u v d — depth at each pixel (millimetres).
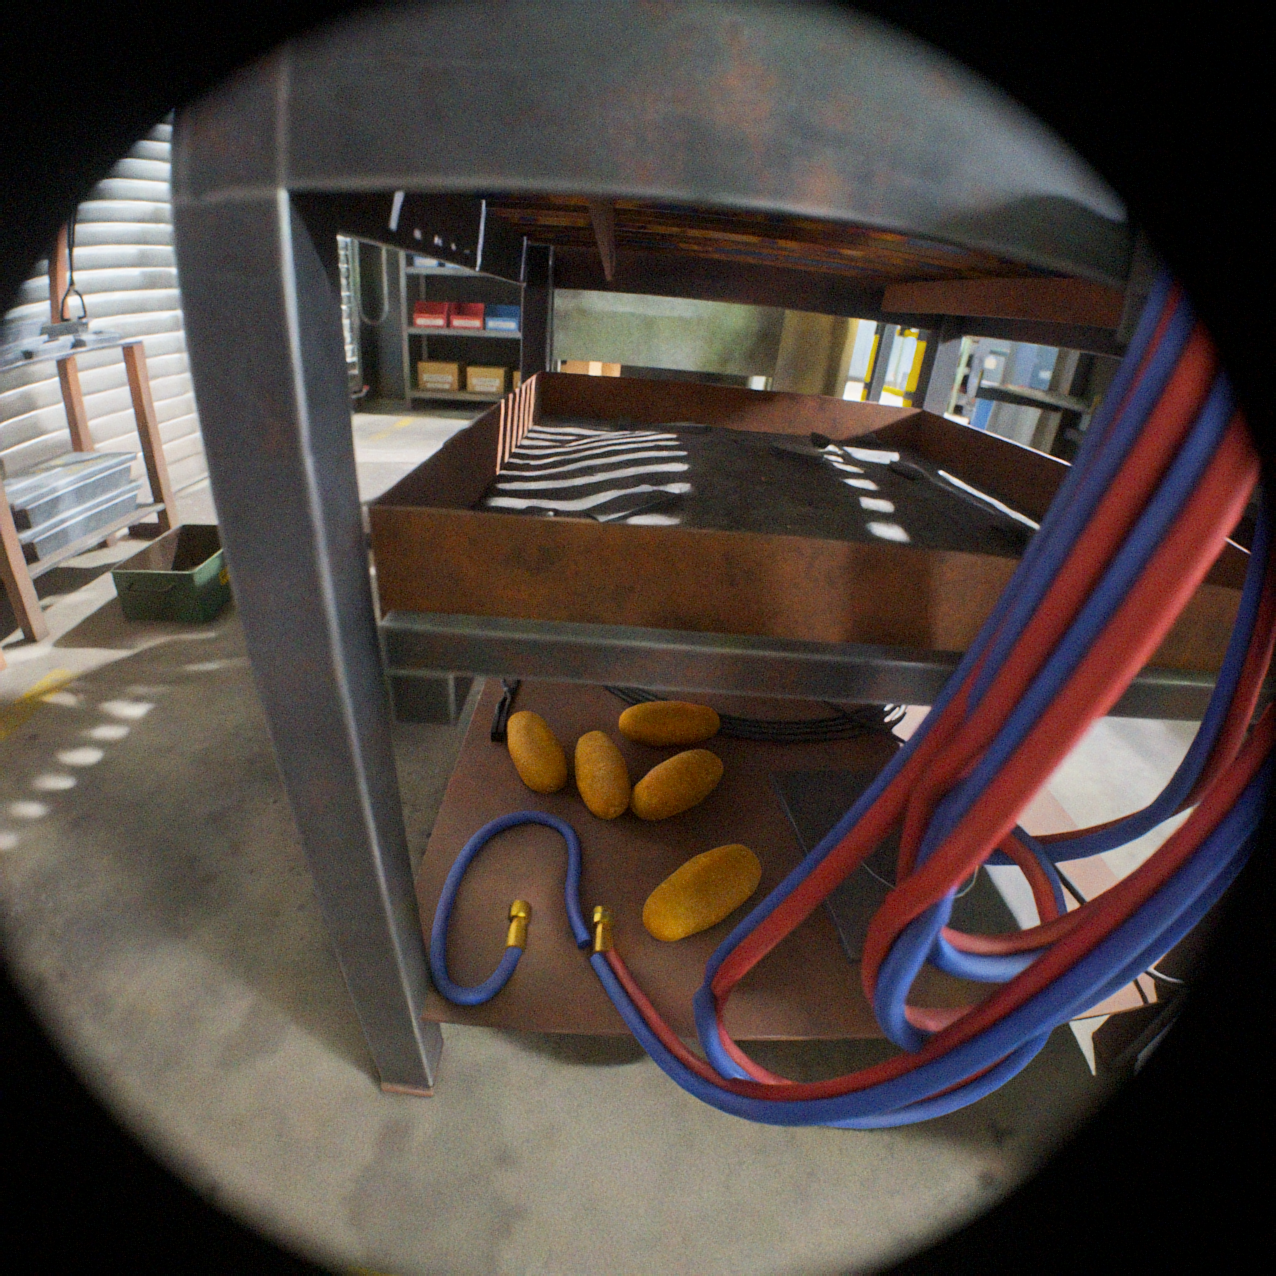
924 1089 265
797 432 1098
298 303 209
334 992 591
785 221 584
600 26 161
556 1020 472
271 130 175
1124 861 807
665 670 339
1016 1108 509
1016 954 293
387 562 336
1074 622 172
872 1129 504
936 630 351
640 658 335
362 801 327
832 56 162
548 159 182
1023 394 2419
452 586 343
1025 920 561
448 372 3672
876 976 257
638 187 186
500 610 350
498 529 325
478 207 619
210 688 1034
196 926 634
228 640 1180
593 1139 493
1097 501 167
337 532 266
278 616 270
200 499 1825
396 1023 451
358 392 3532
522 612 350
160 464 1456
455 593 345
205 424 226
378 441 2876
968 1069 250
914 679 339
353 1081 516
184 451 2076
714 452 700
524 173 184
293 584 261
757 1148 490
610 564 334
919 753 245
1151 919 199
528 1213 435
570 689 895
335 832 340
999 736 191
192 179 181
